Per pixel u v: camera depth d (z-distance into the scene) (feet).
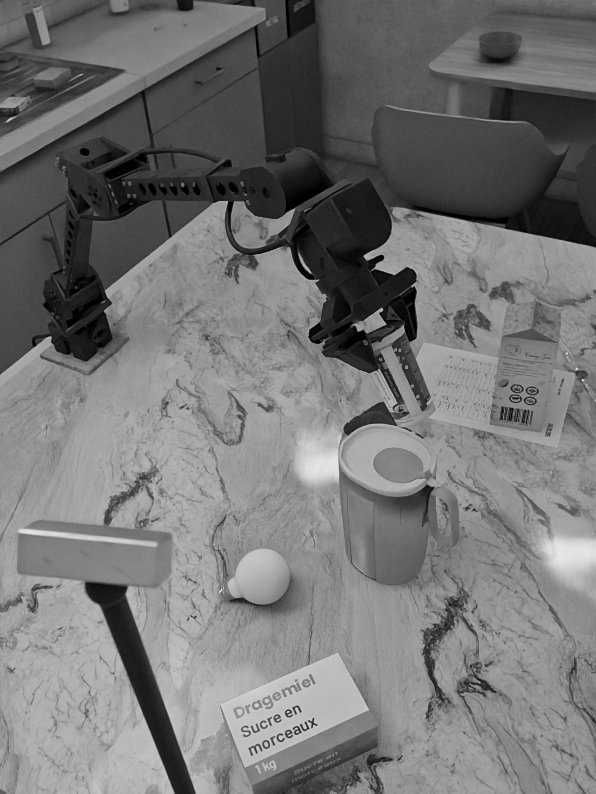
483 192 7.746
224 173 3.104
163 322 5.557
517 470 4.320
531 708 3.318
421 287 5.689
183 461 4.524
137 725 3.366
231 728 3.145
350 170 12.450
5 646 3.691
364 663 3.517
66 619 3.781
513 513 4.099
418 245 6.119
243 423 4.732
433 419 4.659
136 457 4.571
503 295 5.554
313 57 11.712
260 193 2.875
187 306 5.687
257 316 5.543
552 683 3.395
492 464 4.364
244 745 3.090
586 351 5.042
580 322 5.271
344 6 11.235
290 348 5.249
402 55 11.249
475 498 4.190
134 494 4.357
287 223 6.496
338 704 3.193
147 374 5.134
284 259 6.083
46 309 5.058
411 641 3.585
